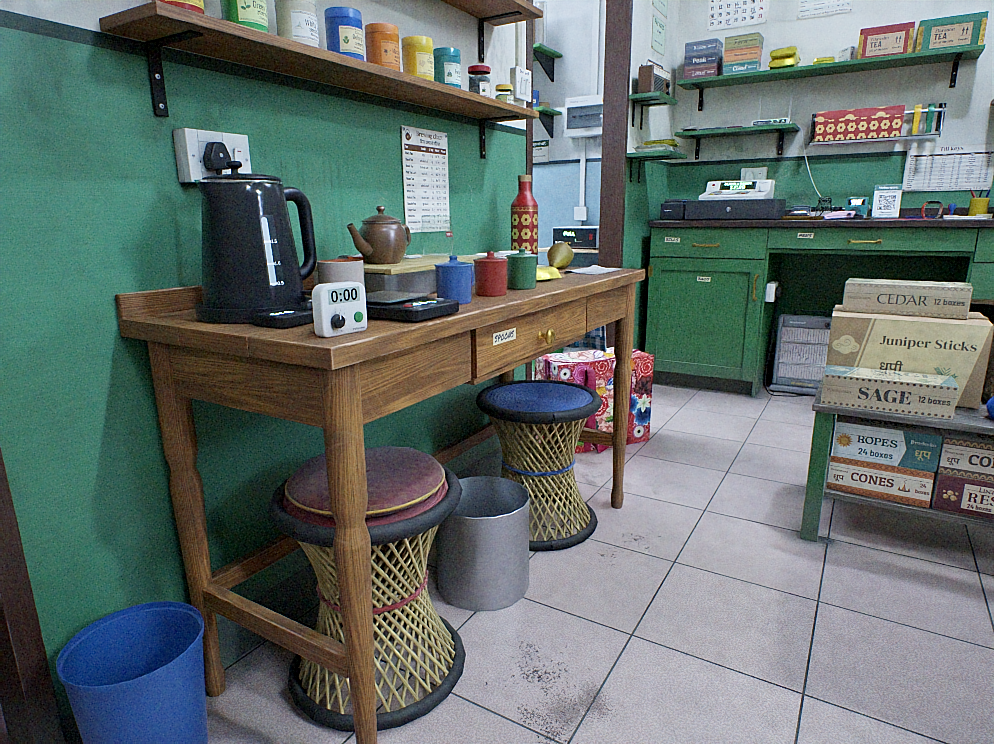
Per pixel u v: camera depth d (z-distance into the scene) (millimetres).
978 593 1488
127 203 999
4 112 846
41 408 928
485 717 1137
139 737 911
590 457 2346
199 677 989
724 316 3060
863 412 1588
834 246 2745
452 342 1040
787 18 3052
